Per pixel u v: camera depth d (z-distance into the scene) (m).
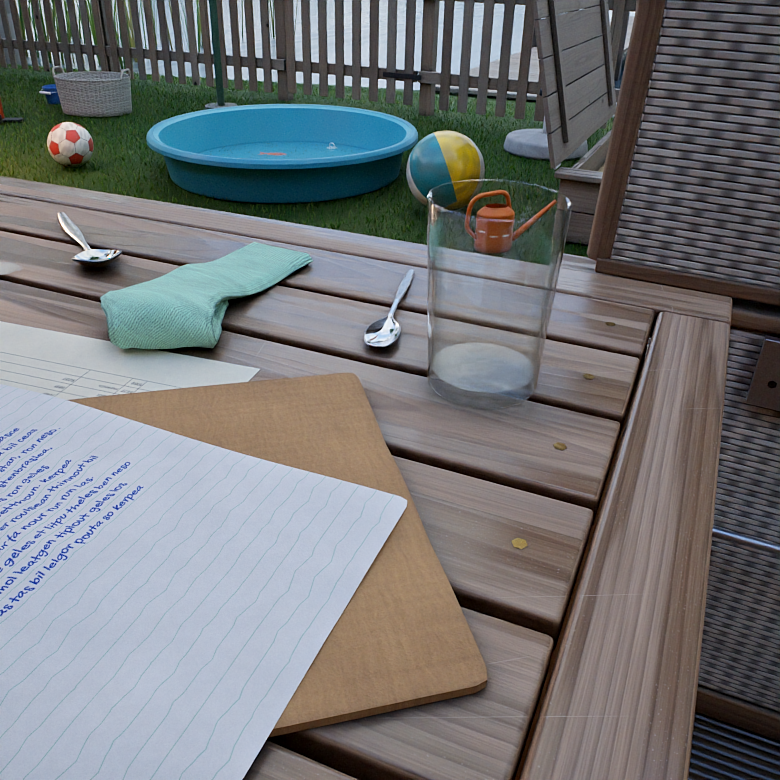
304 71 5.025
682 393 0.418
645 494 0.340
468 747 0.230
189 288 0.477
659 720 0.239
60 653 0.250
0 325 0.474
